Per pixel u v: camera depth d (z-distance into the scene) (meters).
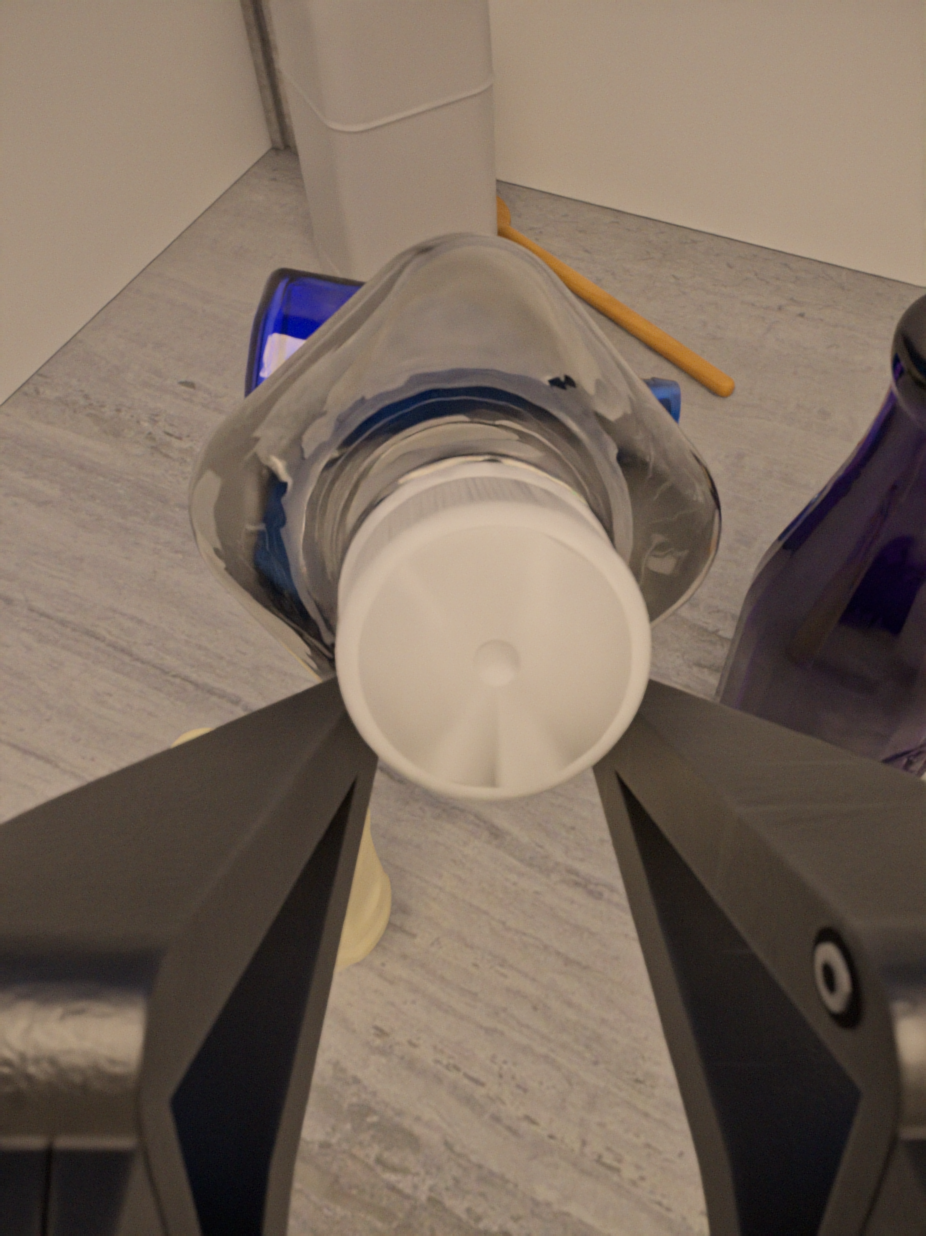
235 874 0.070
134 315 0.684
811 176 0.631
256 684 0.514
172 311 0.684
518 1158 0.388
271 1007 0.094
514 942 0.434
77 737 0.503
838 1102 0.087
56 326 0.658
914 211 0.618
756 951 0.074
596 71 0.646
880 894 0.062
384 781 0.480
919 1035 0.054
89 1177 0.054
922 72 0.557
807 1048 0.091
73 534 0.577
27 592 0.556
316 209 0.628
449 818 0.467
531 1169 0.385
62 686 0.520
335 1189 0.385
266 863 0.078
